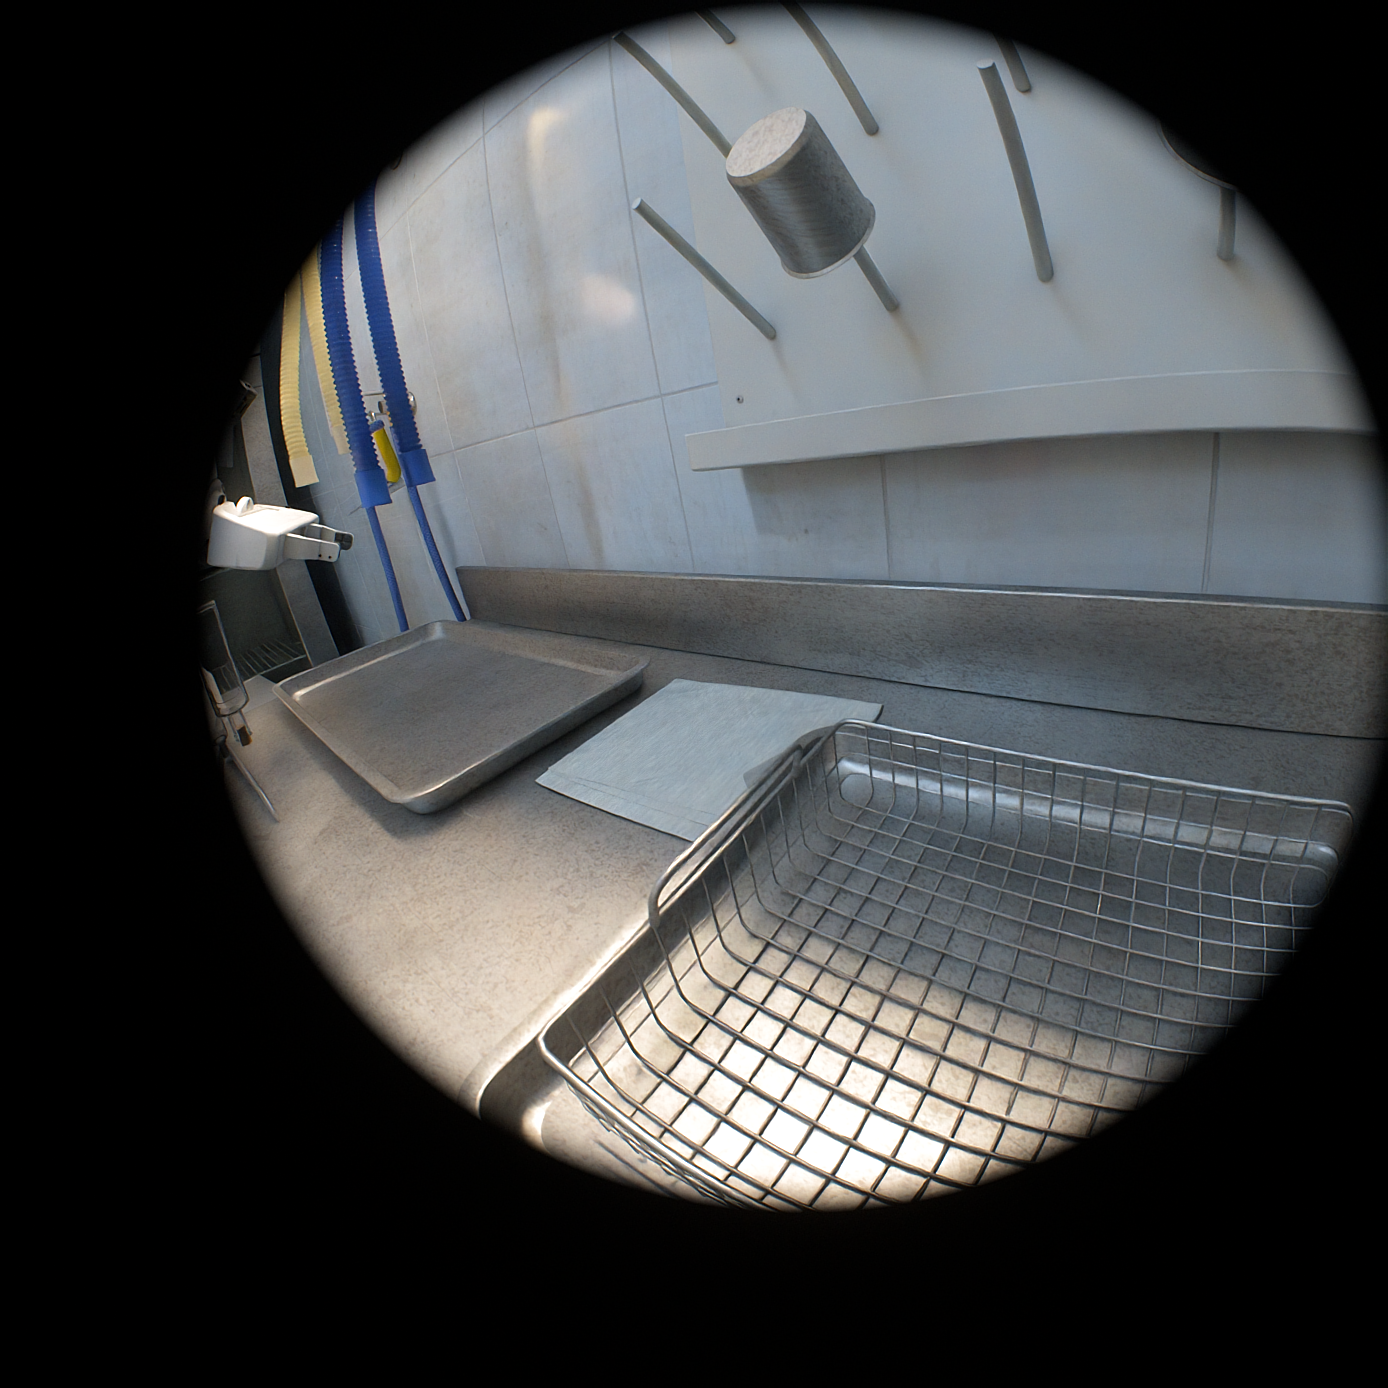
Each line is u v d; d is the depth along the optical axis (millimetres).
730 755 419
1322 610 308
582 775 417
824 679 534
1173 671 374
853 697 491
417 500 871
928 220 360
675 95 333
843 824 331
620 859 329
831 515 502
